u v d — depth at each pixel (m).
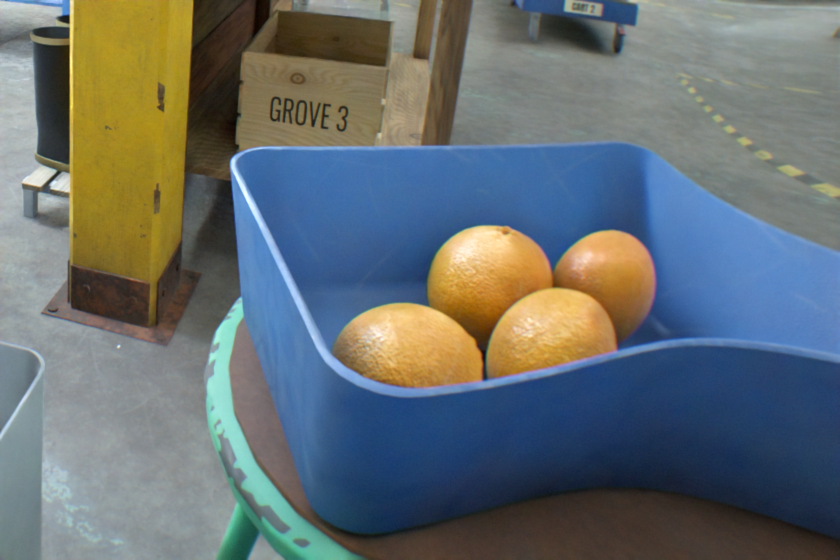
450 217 0.474
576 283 0.392
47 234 1.839
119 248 1.471
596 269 0.385
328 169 0.465
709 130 2.497
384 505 0.285
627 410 0.276
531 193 0.474
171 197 1.497
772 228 0.351
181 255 1.628
